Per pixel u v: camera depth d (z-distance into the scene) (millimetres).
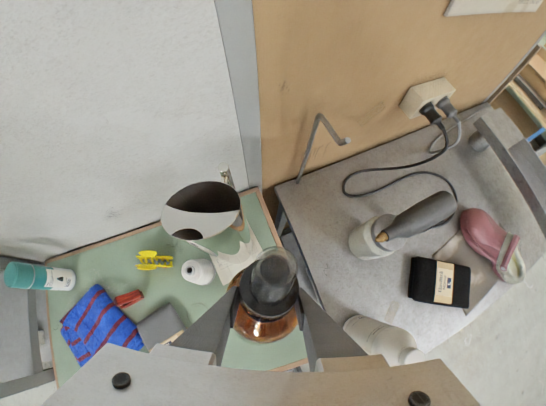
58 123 247
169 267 552
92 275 584
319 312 107
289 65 278
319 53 269
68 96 221
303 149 505
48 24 150
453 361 803
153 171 408
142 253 526
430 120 377
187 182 483
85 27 166
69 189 372
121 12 167
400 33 256
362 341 337
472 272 403
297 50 258
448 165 534
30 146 258
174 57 226
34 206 379
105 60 202
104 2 154
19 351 481
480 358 744
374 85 358
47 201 380
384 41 267
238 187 586
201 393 51
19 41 150
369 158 606
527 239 372
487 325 808
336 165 621
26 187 324
